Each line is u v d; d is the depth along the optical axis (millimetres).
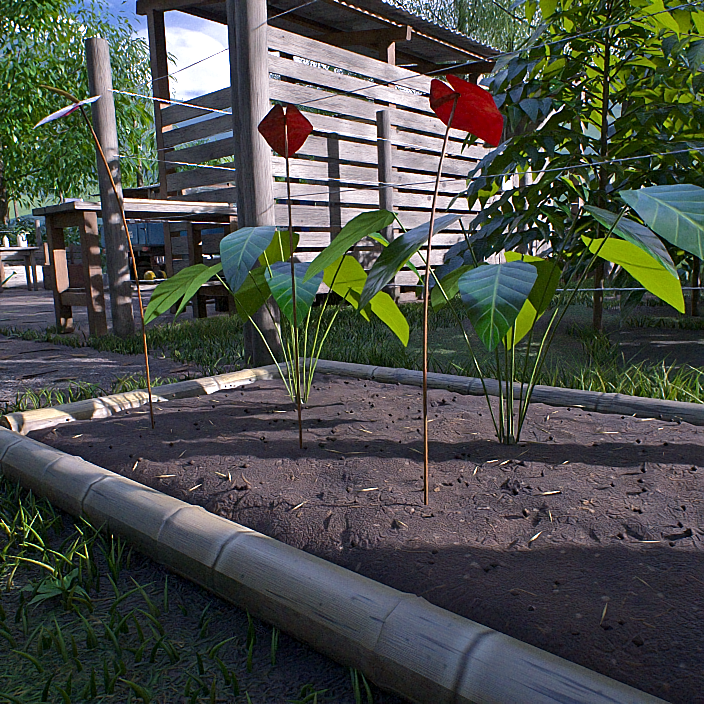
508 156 2408
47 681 541
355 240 1116
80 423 1251
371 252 4725
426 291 743
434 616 520
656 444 1016
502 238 2662
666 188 796
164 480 944
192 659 606
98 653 620
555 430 1111
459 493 848
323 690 521
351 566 678
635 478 872
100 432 1186
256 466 959
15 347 3043
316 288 1182
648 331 2879
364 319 3683
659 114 2363
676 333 2781
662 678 479
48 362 2526
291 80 5472
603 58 2595
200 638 634
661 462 920
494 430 1121
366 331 2998
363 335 2814
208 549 688
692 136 2853
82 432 1195
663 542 677
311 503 823
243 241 1095
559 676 444
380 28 4742
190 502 873
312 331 3315
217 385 1626
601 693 425
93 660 610
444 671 480
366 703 539
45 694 543
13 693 566
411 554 671
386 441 1072
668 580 588
